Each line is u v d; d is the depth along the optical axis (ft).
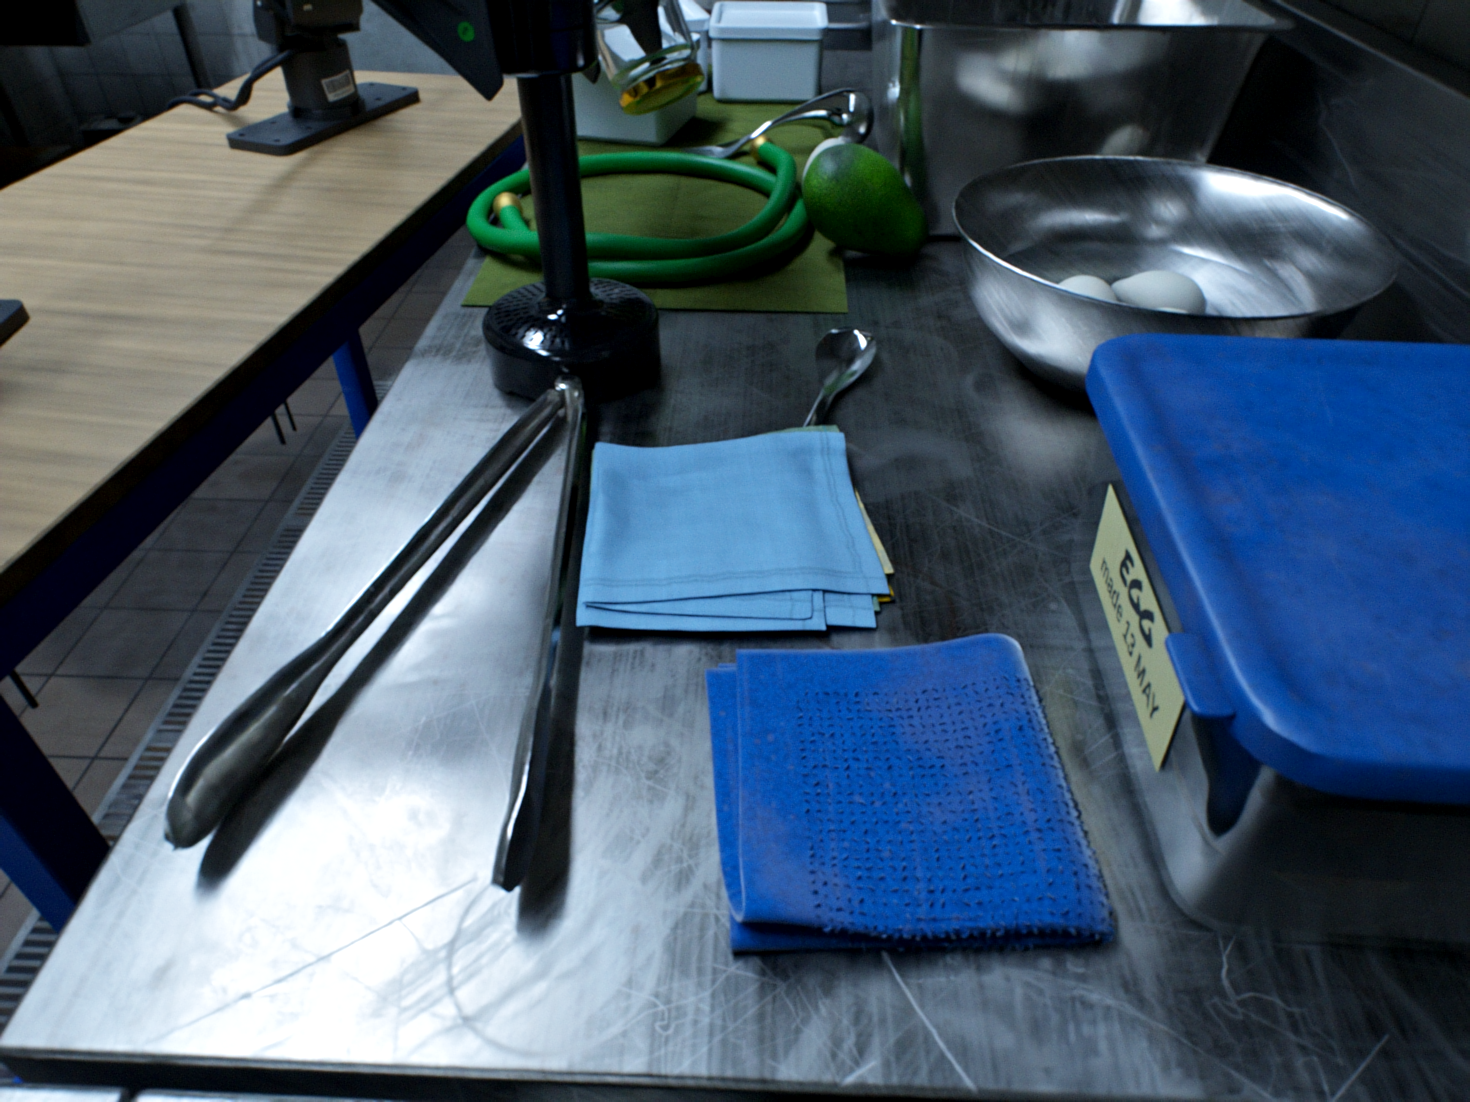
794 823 1.047
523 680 1.262
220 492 5.992
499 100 3.217
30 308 2.031
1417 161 1.719
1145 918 1.007
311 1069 0.898
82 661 4.889
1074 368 1.641
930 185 2.271
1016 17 2.859
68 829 1.571
